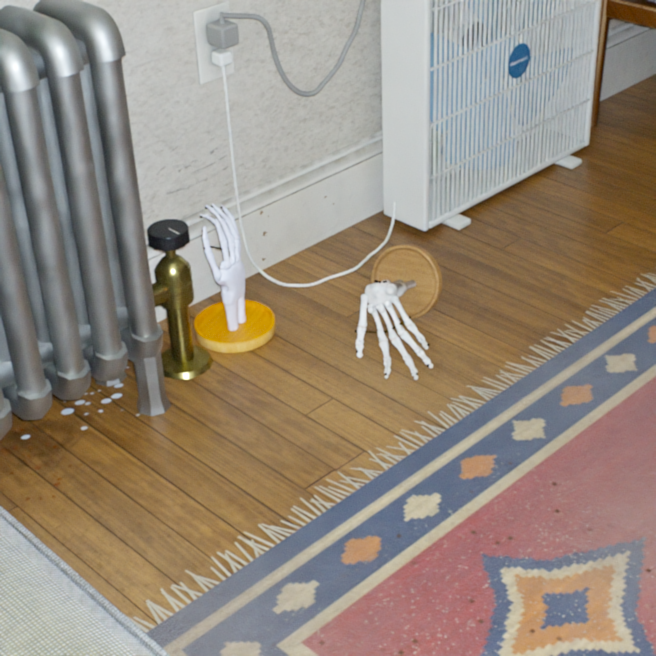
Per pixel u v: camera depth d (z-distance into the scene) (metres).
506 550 1.513
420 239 2.199
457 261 2.128
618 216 2.246
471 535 1.537
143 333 1.710
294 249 2.167
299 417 1.766
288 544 1.536
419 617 1.424
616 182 2.362
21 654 0.872
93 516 1.601
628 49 2.703
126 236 1.625
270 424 1.754
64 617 0.908
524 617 1.418
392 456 1.679
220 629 1.420
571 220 2.239
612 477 1.621
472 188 2.305
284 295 2.053
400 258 1.960
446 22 2.021
